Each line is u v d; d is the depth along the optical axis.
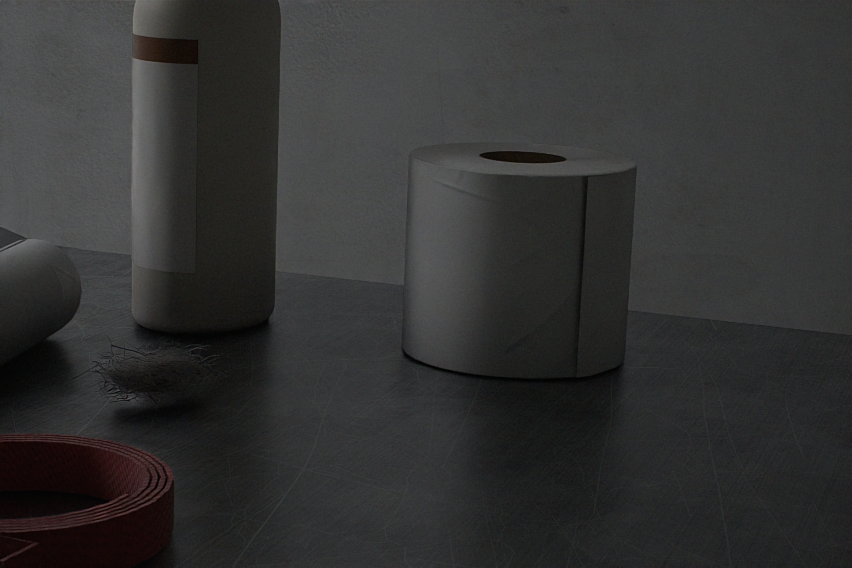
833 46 1.093
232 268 0.914
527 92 1.163
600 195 0.846
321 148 1.218
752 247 1.133
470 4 1.165
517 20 1.156
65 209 1.294
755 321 1.141
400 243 1.212
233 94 0.894
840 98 1.098
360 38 1.194
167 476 0.631
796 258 1.125
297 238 1.237
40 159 1.293
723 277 1.143
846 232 1.112
